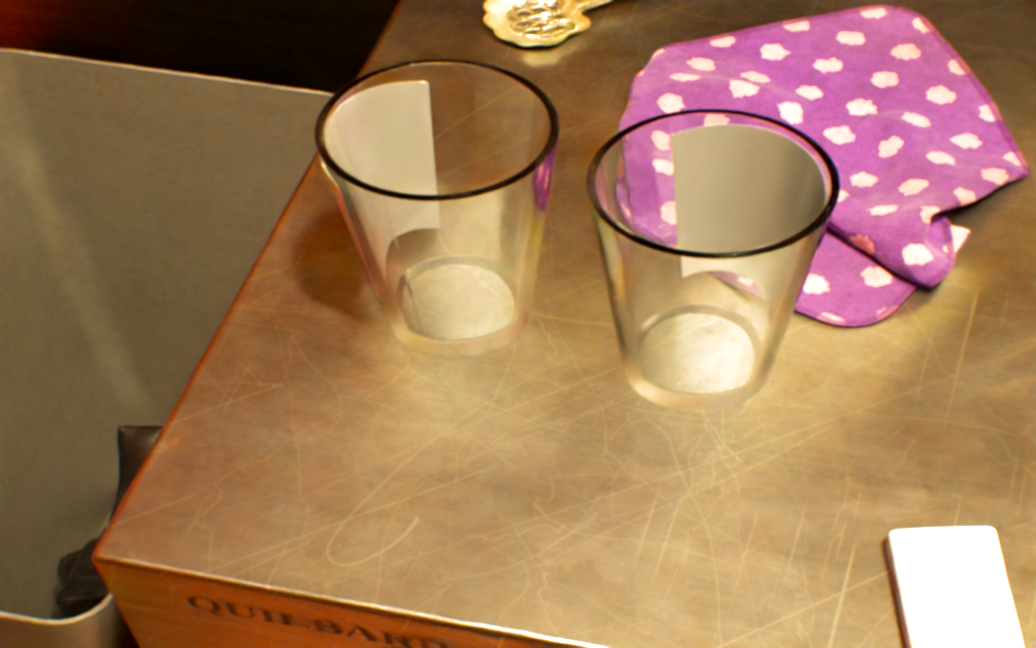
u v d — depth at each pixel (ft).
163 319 5.321
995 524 2.591
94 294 5.267
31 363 5.108
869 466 2.661
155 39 4.722
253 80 4.777
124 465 4.903
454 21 3.298
